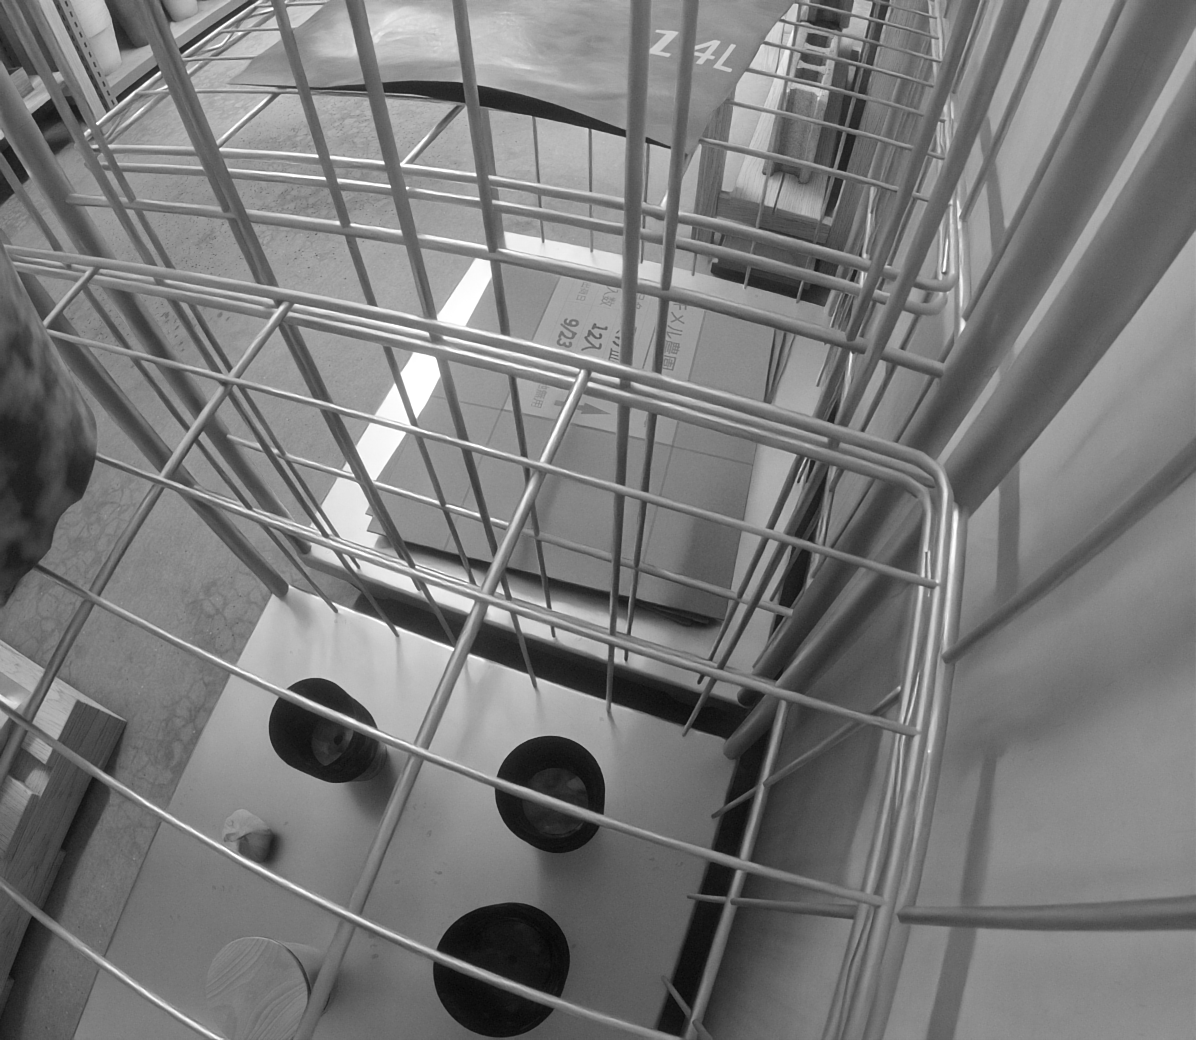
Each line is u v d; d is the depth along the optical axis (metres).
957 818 0.295
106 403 0.490
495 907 0.508
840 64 1.542
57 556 1.053
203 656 0.199
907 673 0.213
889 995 0.177
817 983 0.386
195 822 0.704
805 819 0.571
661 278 0.311
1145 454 0.220
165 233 1.477
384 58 0.371
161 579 1.033
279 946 0.546
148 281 0.331
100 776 0.180
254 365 1.248
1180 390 0.202
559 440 0.242
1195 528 0.180
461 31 0.228
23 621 0.992
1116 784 0.186
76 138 0.244
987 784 0.277
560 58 0.355
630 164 0.193
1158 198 0.131
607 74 0.345
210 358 0.387
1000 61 0.129
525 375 0.272
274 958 0.541
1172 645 0.179
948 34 0.488
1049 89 0.380
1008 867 0.234
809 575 0.576
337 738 0.690
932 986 0.251
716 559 0.834
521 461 0.233
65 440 0.213
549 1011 0.471
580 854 0.700
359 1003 0.620
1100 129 0.171
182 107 0.294
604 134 1.608
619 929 0.662
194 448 1.157
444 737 0.760
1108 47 0.154
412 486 0.885
